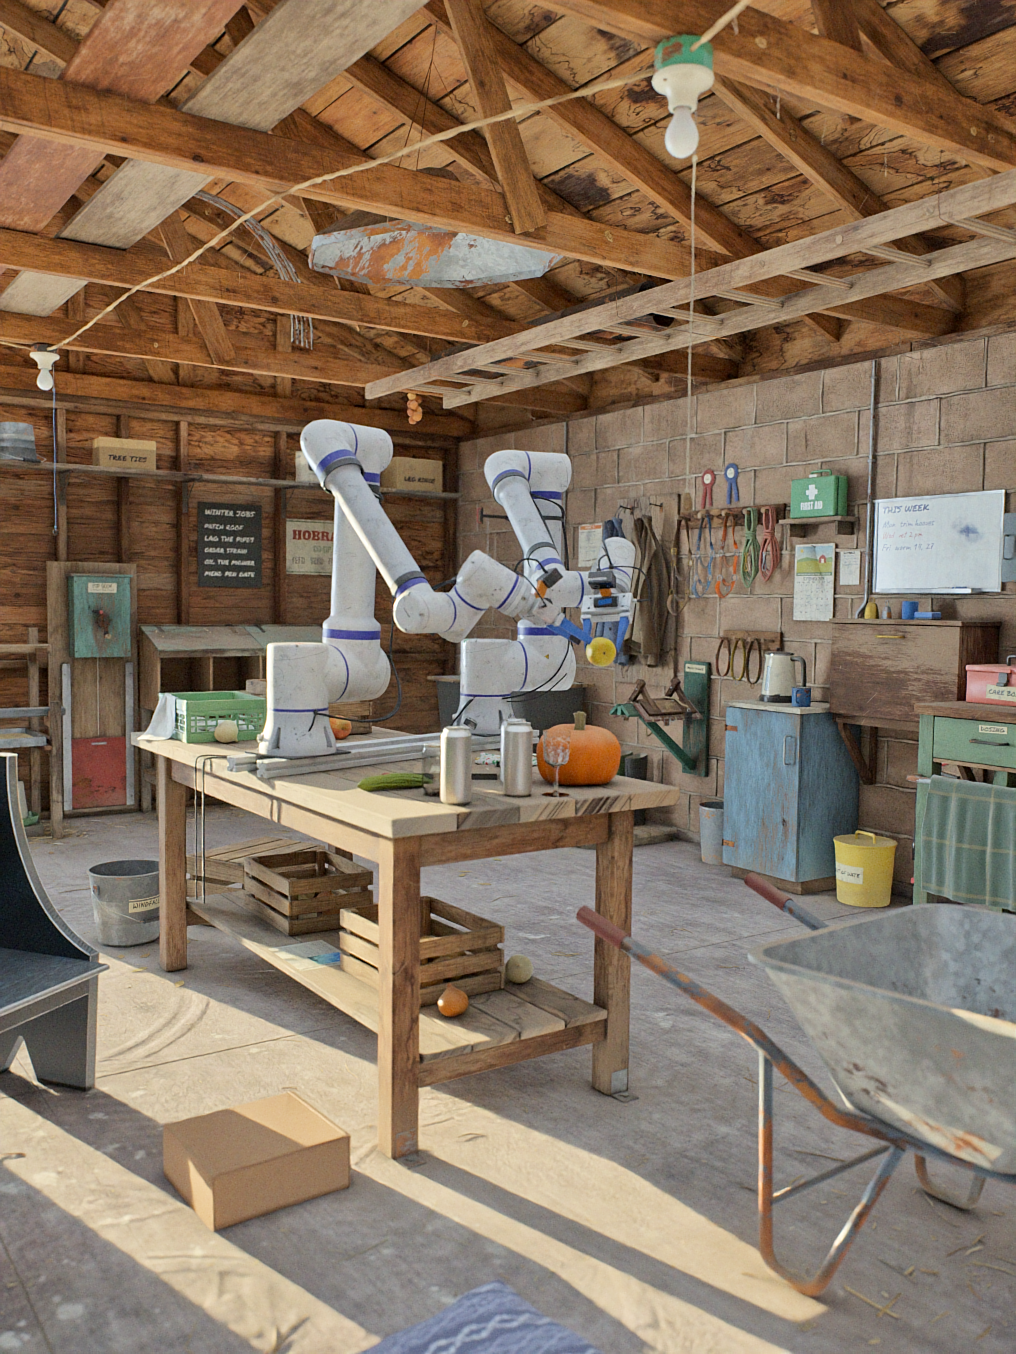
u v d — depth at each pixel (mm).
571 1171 2495
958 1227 2289
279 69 2657
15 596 6292
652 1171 2500
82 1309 1989
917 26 3532
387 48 4413
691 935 4293
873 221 3022
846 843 4747
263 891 3606
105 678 6492
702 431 5824
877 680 4674
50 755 5863
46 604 6385
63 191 3469
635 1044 3221
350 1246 2194
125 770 6572
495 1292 1874
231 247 6566
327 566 7330
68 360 6350
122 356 6534
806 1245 2217
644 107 4290
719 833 5440
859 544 5048
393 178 3236
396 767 3098
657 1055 3144
